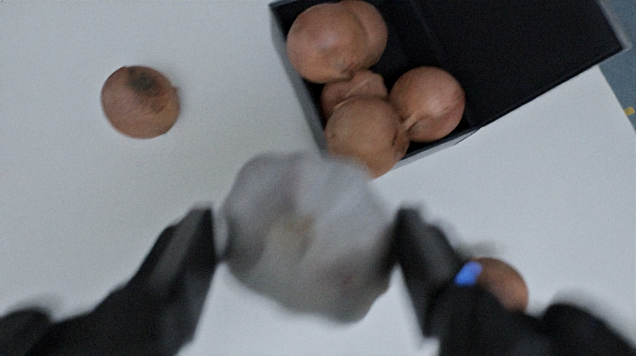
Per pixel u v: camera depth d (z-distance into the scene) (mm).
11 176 421
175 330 90
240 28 466
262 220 84
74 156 429
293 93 457
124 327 74
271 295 113
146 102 378
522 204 453
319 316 119
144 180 430
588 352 69
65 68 444
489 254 441
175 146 438
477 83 376
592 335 73
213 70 455
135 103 374
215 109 448
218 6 469
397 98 379
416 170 451
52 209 418
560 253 446
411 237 106
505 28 330
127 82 373
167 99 392
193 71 454
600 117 478
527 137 467
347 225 110
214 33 463
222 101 450
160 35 458
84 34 452
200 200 430
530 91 330
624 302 442
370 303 121
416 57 450
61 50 448
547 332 79
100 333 72
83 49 449
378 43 404
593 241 451
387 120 327
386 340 418
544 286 439
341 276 111
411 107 369
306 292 109
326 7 340
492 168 458
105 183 426
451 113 364
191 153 438
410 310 107
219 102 450
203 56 457
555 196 457
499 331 74
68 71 444
